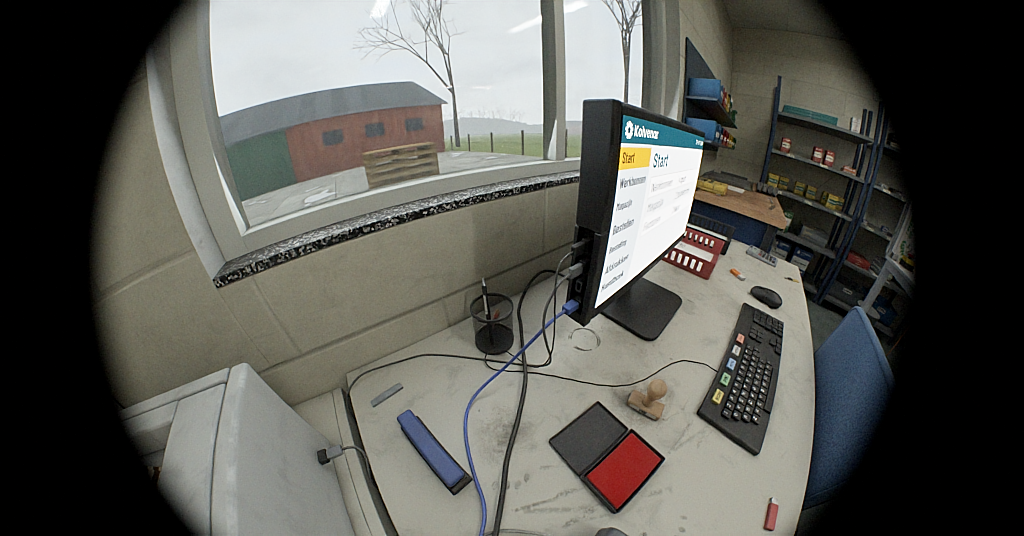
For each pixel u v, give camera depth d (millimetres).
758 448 202
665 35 733
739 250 781
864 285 940
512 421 340
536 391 387
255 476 110
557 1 423
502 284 593
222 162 231
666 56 792
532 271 644
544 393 382
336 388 412
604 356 439
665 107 918
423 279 454
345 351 401
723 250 745
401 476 257
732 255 748
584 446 291
